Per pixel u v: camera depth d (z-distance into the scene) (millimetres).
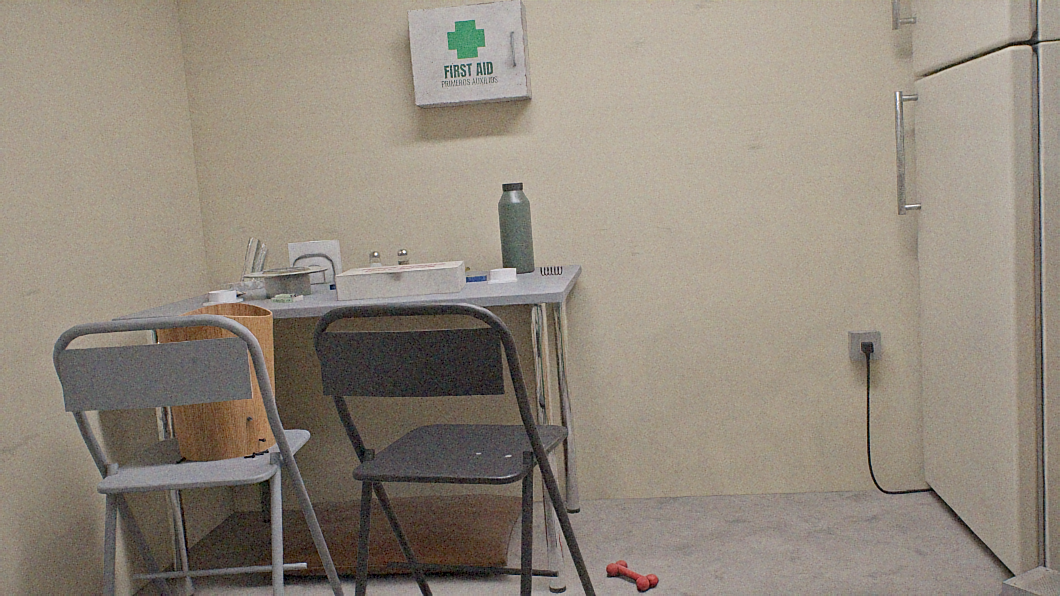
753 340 2854
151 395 1800
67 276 2293
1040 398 2065
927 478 2753
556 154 2854
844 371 2834
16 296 2103
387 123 2902
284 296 2387
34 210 2184
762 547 2495
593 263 2881
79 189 2364
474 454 1918
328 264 2838
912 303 2787
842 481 2874
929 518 2609
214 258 3019
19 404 2091
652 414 2917
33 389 2142
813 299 2819
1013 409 2069
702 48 2768
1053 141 1987
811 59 2737
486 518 2623
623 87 2808
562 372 2812
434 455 1933
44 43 2259
